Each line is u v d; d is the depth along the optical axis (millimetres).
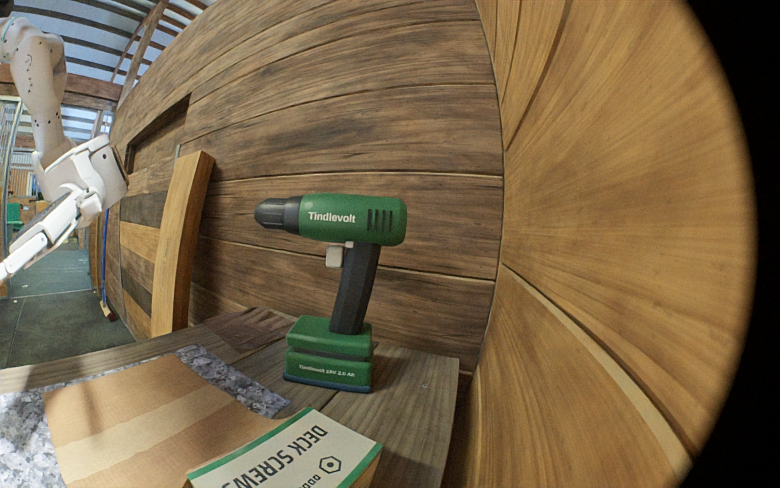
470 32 337
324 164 520
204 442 155
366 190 474
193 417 180
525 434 97
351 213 269
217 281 730
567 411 64
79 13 1526
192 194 643
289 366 285
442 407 234
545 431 75
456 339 391
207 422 181
